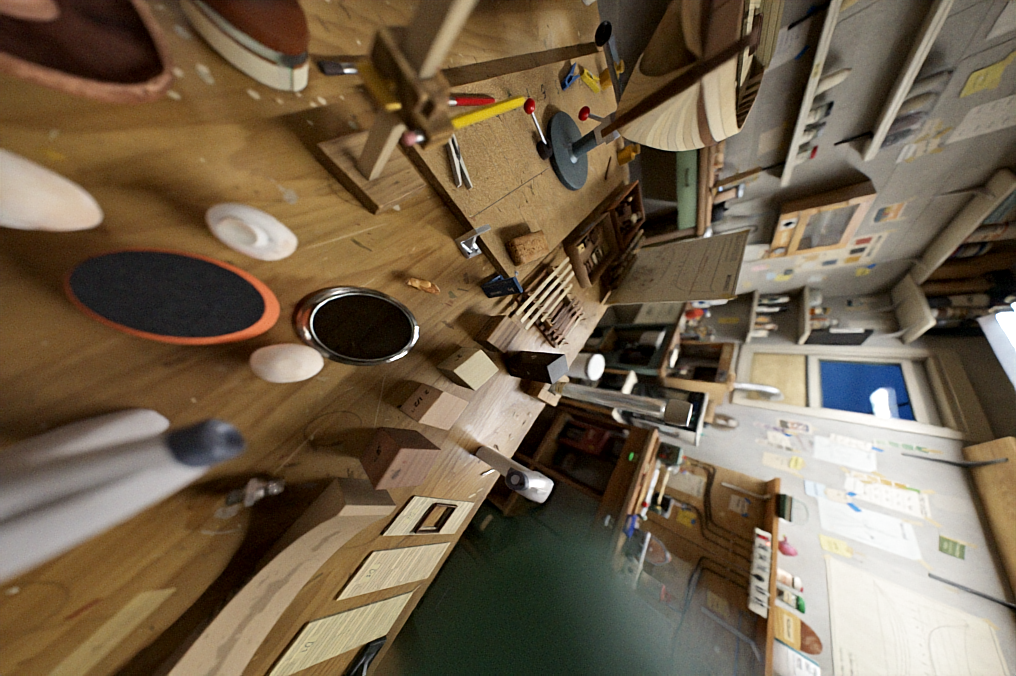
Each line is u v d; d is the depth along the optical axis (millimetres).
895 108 1037
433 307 307
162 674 179
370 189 218
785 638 882
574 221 484
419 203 273
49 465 75
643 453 1242
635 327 2054
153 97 136
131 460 82
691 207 1426
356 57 213
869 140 1177
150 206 152
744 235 631
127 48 129
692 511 1365
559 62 378
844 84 1104
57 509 70
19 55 110
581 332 622
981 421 1125
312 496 243
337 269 228
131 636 174
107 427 132
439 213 292
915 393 1330
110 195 142
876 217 1437
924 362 1416
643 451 1249
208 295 157
